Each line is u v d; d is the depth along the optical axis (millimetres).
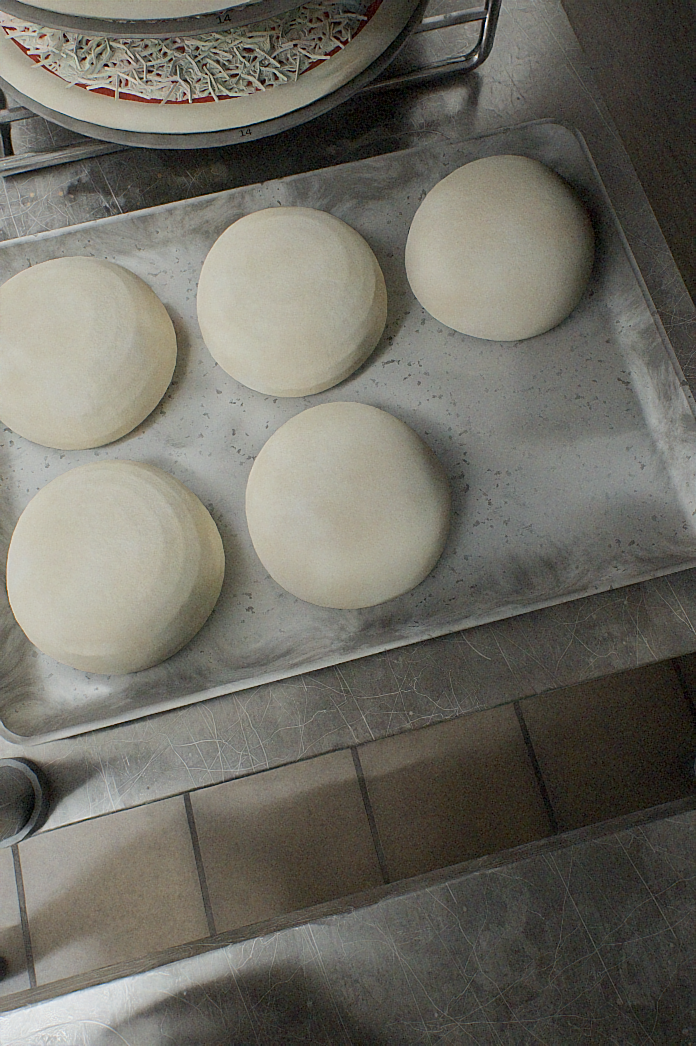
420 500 405
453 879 408
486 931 399
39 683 433
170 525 404
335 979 394
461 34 559
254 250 442
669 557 437
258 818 648
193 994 392
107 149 526
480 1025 387
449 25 505
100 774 421
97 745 426
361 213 517
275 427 475
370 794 653
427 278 462
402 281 503
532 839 642
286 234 444
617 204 519
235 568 451
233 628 442
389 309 497
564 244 444
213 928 626
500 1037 386
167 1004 391
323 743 425
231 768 422
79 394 427
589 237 458
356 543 395
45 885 635
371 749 663
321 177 498
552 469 467
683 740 663
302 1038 386
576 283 457
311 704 431
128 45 482
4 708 410
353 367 466
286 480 405
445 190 459
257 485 416
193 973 395
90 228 487
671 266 506
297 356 439
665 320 495
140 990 393
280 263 438
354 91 481
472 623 417
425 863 638
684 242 561
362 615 443
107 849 642
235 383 484
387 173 506
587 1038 386
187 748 425
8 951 622
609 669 435
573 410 477
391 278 503
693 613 443
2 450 471
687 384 454
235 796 653
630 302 480
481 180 453
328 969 395
